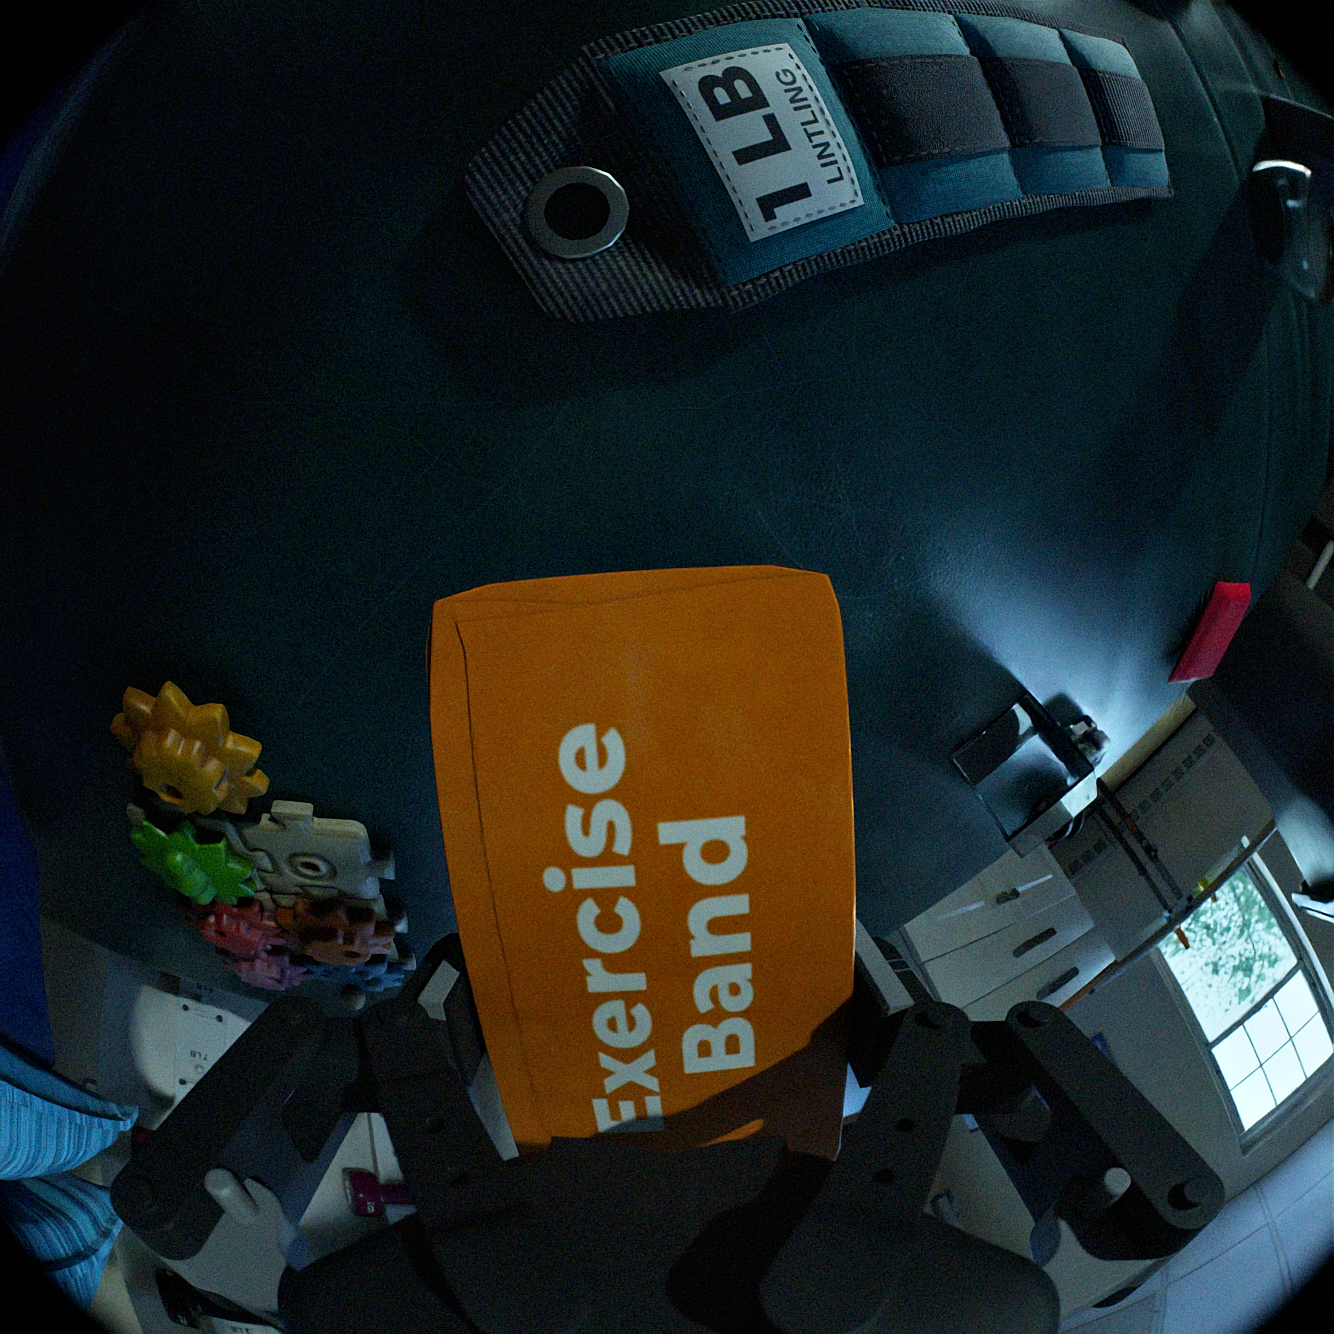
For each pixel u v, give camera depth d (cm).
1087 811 241.7
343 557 15.2
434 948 10.1
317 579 15.3
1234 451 23.4
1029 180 10.4
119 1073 28.4
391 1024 6.8
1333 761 43.4
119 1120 10.5
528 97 7.8
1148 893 212.5
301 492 13.3
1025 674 31.6
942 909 105.6
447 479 14.8
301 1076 5.4
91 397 7.9
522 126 8.0
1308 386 20.5
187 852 18.2
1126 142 8.1
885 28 6.4
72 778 15.4
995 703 32.7
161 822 17.5
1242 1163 78.3
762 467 17.5
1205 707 93.0
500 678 8.7
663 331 13.6
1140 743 205.7
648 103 8.1
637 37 6.6
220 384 10.1
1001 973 94.9
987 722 34.0
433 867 27.2
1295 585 53.7
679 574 9.0
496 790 8.7
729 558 19.6
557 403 14.2
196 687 15.9
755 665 9.0
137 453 9.9
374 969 30.0
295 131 6.1
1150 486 23.4
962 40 6.4
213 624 14.7
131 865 20.3
